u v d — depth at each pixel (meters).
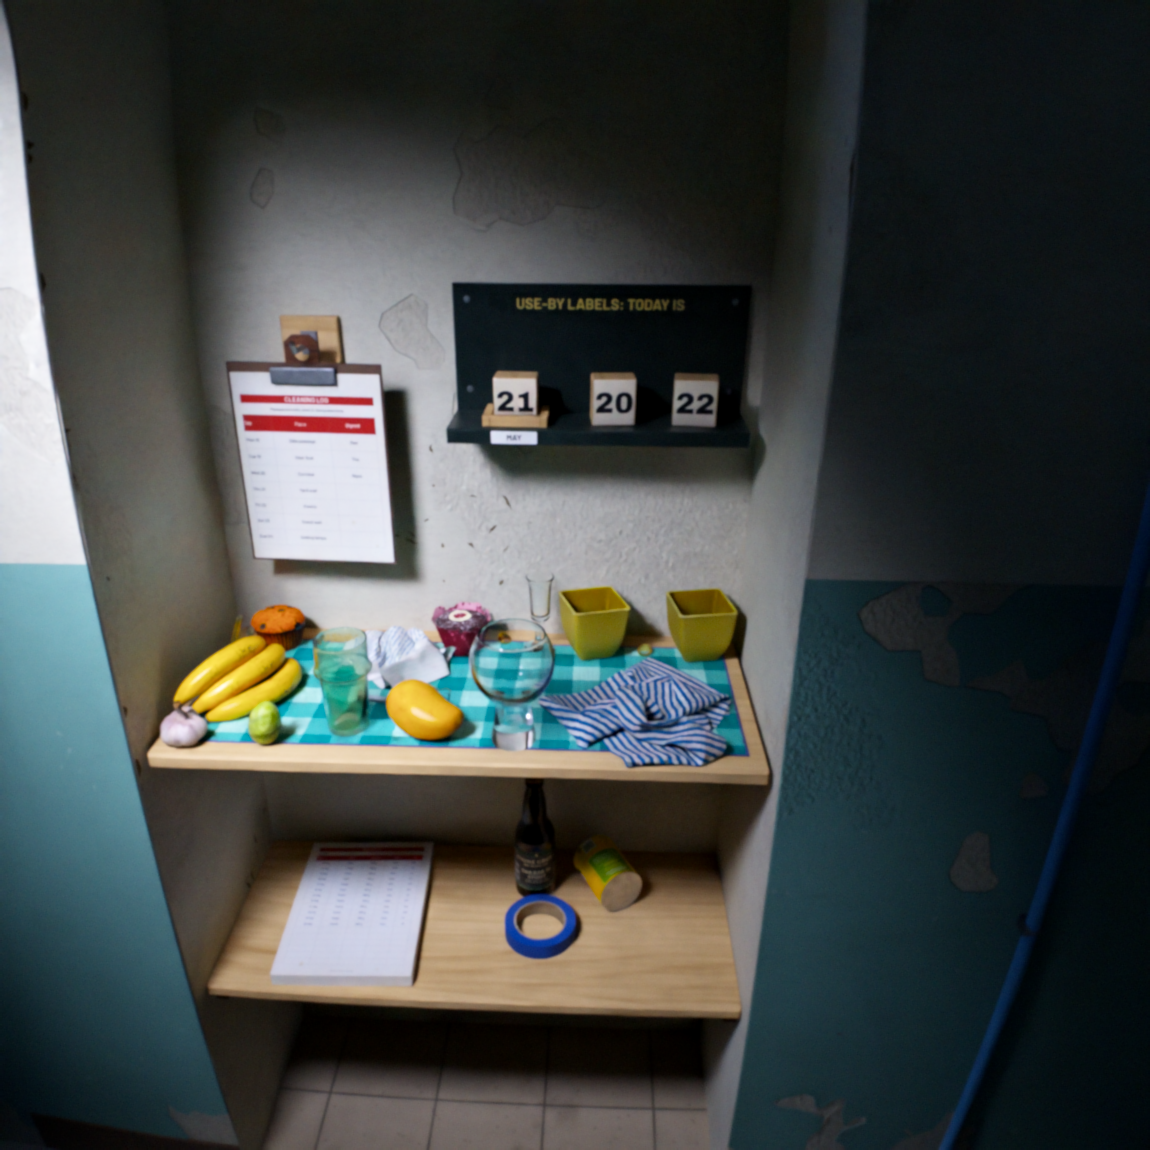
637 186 1.189
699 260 1.224
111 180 1.027
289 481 1.316
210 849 1.383
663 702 1.247
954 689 1.049
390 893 1.513
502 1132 1.622
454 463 1.355
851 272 0.866
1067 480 0.941
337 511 1.330
